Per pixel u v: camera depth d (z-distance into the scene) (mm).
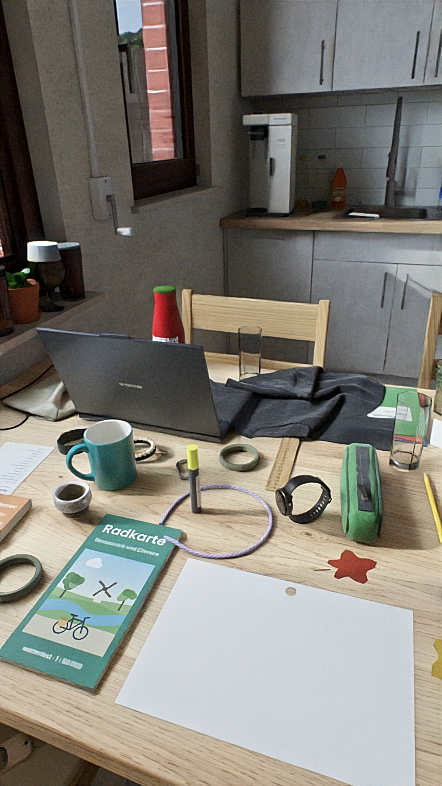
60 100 1305
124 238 1686
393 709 503
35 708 516
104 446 787
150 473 873
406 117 2524
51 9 1232
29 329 1196
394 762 461
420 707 505
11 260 1319
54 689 533
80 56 1332
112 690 530
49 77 1257
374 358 2552
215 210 2412
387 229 2225
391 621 594
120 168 1607
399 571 662
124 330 1768
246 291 2638
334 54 2264
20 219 1317
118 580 654
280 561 684
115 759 474
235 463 892
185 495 809
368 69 2227
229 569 673
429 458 887
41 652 565
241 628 592
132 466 836
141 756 473
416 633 579
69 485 783
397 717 496
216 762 466
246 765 463
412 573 658
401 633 579
